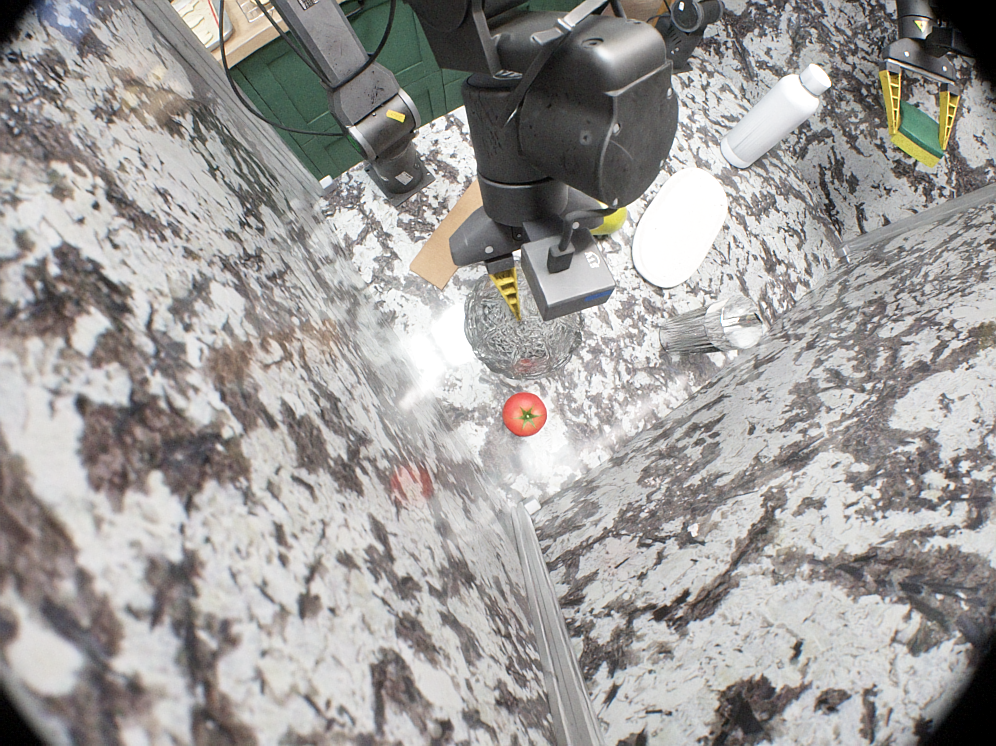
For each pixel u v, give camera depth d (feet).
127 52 0.293
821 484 0.548
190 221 0.362
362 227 1.518
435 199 1.522
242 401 0.309
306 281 0.725
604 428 1.482
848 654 0.243
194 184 0.410
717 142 1.539
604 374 1.491
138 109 0.305
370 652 0.247
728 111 1.549
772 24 1.046
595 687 0.486
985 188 0.498
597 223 0.754
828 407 0.721
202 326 0.302
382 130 1.071
